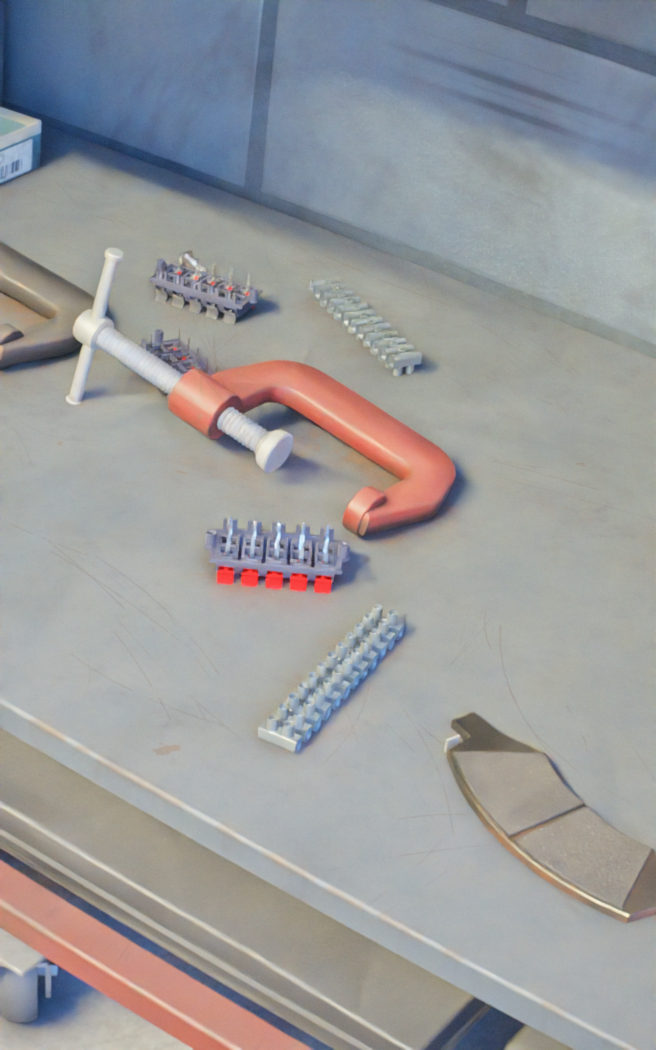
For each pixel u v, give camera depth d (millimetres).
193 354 1227
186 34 1476
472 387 1258
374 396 1236
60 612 1017
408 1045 920
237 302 1292
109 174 1482
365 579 1069
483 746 951
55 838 1017
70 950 969
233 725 955
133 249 1377
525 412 1238
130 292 1322
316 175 1462
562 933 857
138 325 1284
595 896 868
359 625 1011
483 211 1389
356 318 1296
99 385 1214
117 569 1054
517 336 1323
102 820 1031
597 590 1082
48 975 1020
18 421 1170
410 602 1055
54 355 1227
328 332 1301
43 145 1518
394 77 1384
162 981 955
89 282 1329
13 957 986
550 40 1299
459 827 909
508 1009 834
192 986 954
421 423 1214
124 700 963
